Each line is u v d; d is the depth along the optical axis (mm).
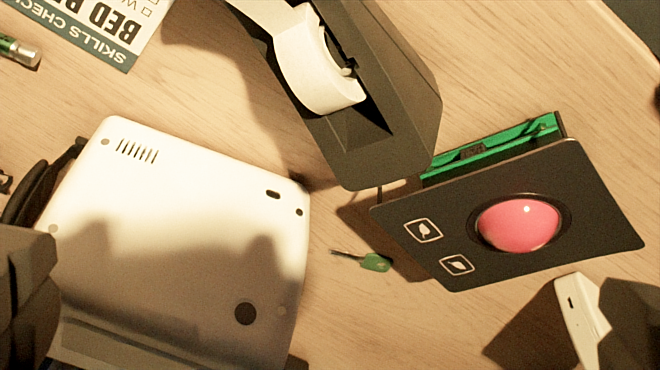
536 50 267
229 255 292
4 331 55
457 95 292
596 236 275
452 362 466
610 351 59
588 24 253
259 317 269
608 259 347
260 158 351
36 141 388
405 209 288
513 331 419
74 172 306
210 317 260
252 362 251
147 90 335
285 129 332
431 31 272
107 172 310
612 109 278
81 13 306
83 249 268
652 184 303
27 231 60
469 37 270
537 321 404
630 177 303
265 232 311
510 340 427
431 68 285
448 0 260
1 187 405
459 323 425
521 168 256
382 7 270
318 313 453
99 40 315
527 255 293
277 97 318
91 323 254
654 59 263
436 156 315
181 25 301
